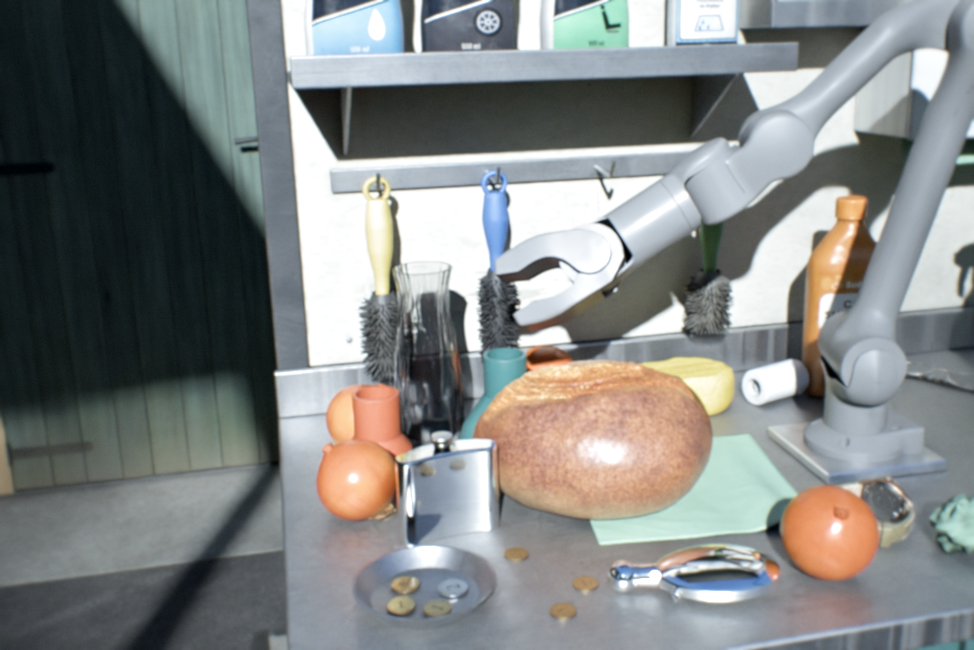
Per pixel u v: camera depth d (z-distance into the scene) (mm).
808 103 1001
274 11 1146
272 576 2598
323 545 937
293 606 838
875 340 1025
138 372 3101
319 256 1226
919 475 1053
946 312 1438
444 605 822
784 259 1372
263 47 1153
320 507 1013
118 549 2756
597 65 1086
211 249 3060
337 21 1059
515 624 805
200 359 3135
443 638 788
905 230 1025
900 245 1029
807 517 838
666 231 1022
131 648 2304
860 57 986
